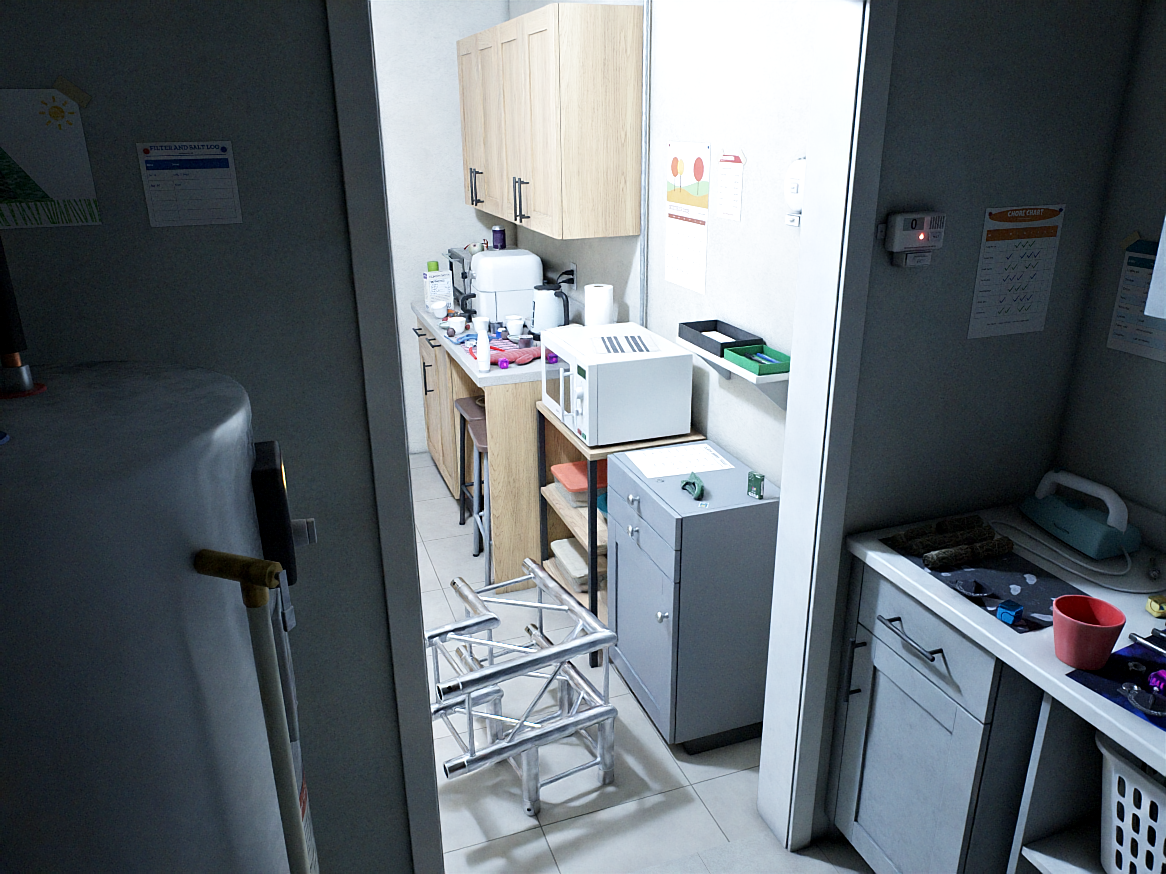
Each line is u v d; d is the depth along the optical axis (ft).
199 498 3.177
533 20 9.984
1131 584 5.761
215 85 4.186
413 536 5.261
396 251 15.029
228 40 4.144
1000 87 5.684
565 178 9.961
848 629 6.744
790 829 7.337
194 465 3.127
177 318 4.465
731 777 8.245
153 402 3.521
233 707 3.479
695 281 9.289
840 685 6.947
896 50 5.344
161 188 4.246
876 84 5.323
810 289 6.044
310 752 5.559
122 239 4.265
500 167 12.129
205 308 4.495
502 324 12.424
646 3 9.378
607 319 10.848
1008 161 5.896
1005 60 5.630
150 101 4.118
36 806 2.992
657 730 8.888
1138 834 4.895
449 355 12.696
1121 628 4.753
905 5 5.267
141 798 3.196
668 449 9.096
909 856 6.423
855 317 5.833
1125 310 6.230
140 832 3.226
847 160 5.490
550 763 8.452
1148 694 4.568
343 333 4.773
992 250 6.090
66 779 3.011
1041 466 6.970
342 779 5.706
